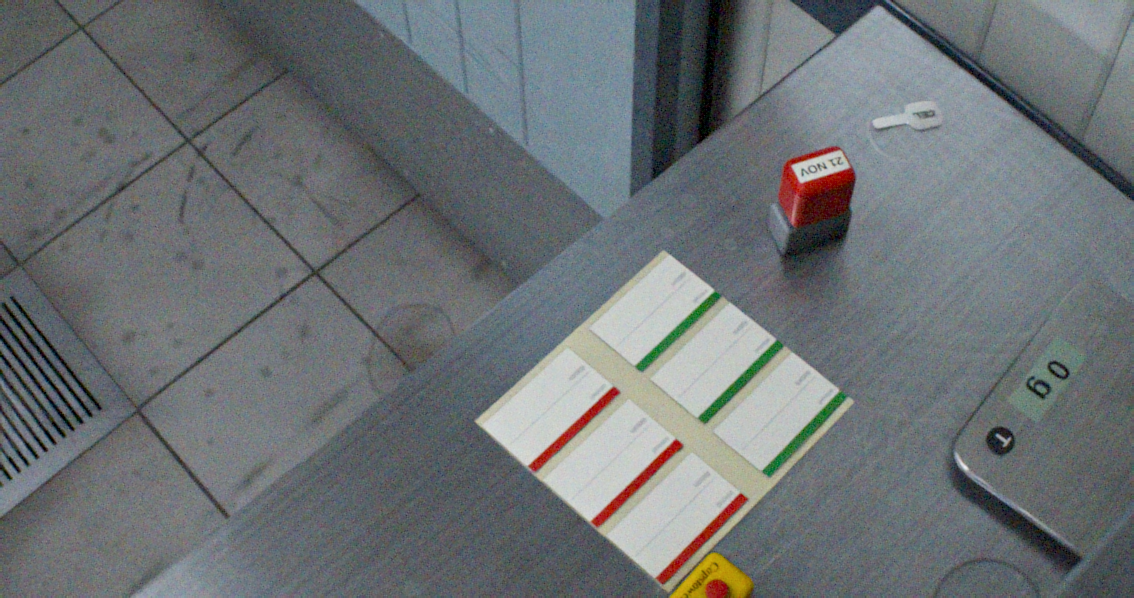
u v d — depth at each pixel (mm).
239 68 2237
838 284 997
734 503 917
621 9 1349
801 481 926
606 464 931
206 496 1890
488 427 944
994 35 1106
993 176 1039
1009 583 889
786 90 1078
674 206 1028
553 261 1008
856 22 1110
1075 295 970
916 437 940
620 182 1577
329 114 2191
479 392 959
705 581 874
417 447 940
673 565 897
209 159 2154
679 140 1505
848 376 962
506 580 896
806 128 1061
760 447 936
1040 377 939
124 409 1952
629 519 912
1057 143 1054
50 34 2281
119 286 2048
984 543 903
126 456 1918
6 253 2077
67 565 1840
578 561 902
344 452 939
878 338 976
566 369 964
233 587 893
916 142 1054
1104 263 1003
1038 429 921
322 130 2177
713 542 906
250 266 2062
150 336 2008
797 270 1002
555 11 1449
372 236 2084
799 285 996
